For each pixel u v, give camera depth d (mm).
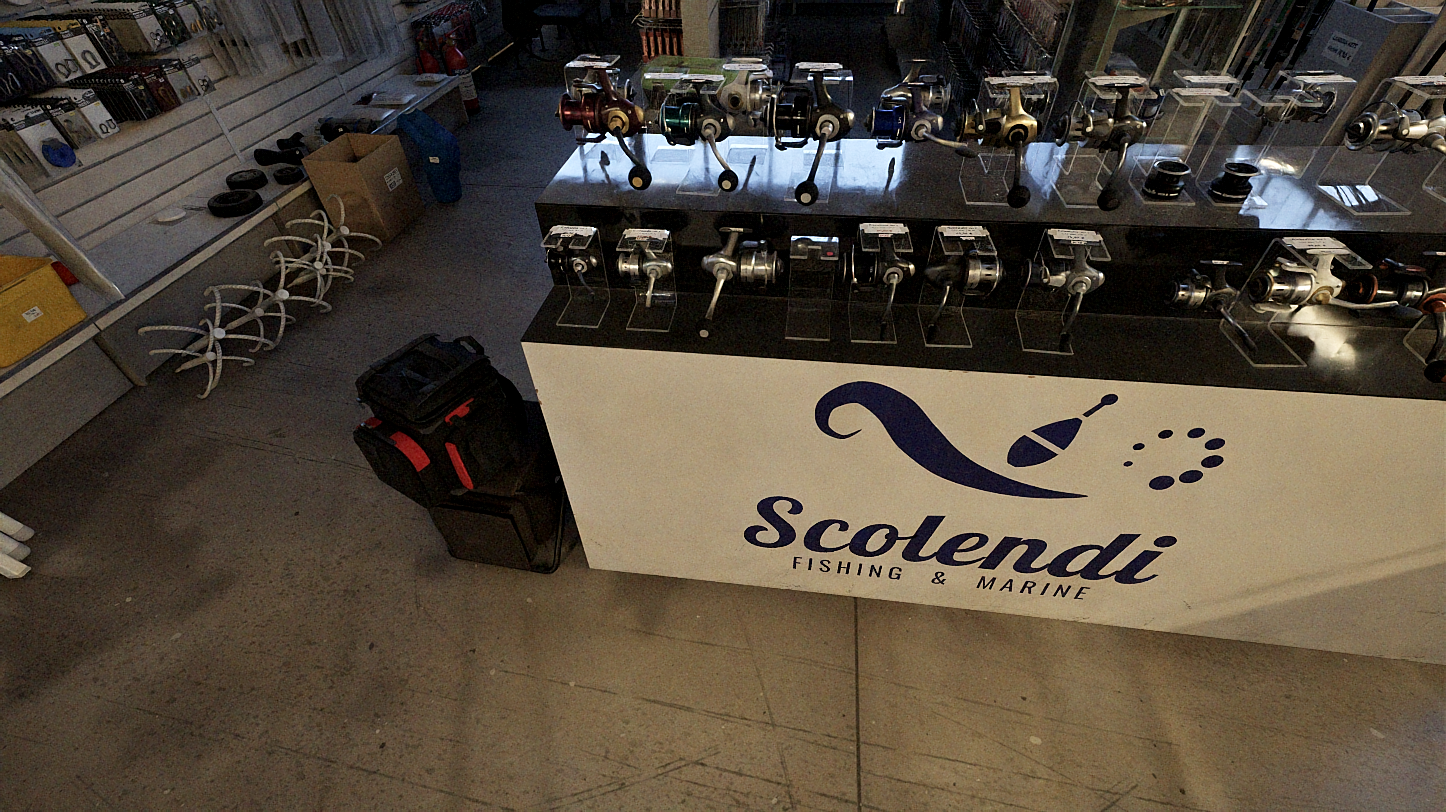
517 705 1535
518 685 1570
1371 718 1479
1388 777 1392
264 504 2012
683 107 1218
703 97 1204
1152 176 1222
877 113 1176
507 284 2939
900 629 1653
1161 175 1192
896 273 1161
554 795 1393
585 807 1374
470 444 1414
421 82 4209
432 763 1447
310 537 1914
